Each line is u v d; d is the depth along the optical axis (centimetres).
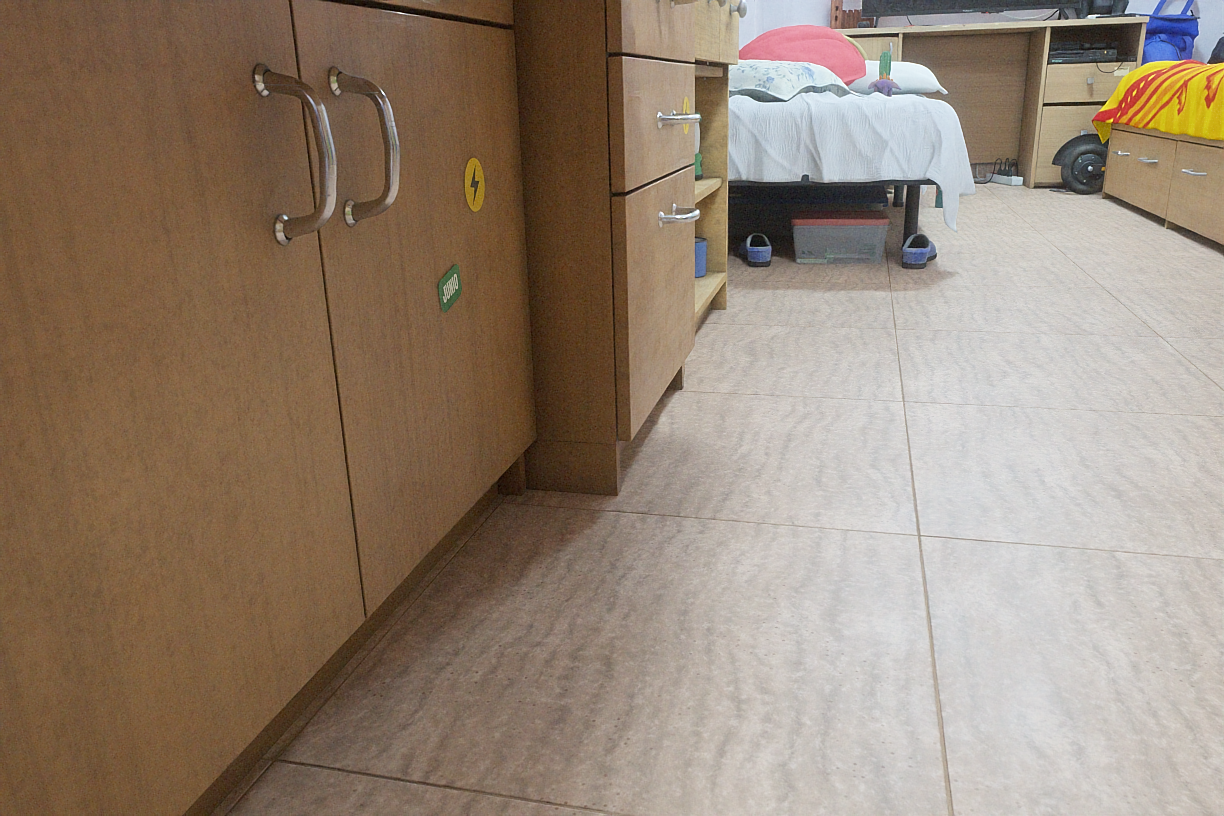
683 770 72.0
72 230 47.8
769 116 258.4
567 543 109.0
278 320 65.3
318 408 70.8
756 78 294.2
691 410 153.2
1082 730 75.1
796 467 128.9
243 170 60.8
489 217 101.5
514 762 73.4
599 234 111.3
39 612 47.1
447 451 94.0
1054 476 123.5
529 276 115.0
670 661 85.8
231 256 60.0
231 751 62.7
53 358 47.1
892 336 194.7
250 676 64.3
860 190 329.1
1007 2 448.5
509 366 109.7
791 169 260.1
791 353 184.4
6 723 45.5
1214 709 77.2
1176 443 133.4
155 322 53.8
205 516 58.9
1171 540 105.5
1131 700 78.6
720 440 139.7
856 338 194.0
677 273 143.2
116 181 50.5
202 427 58.2
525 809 68.5
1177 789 68.6
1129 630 88.5
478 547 108.6
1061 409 148.6
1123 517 111.4
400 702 81.1
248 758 72.9
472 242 97.4
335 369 73.1
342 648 85.9
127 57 50.8
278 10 63.5
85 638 50.0
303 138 67.1
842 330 200.7
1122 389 157.3
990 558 102.7
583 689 82.2
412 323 85.1
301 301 67.9
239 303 61.1
